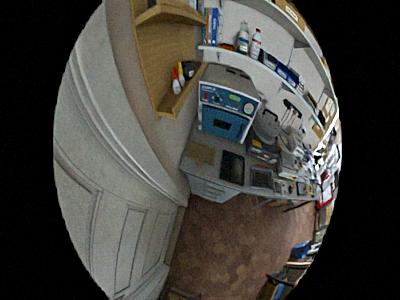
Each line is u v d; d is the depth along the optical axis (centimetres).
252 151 52.5
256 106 38.3
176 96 26.8
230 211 113.8
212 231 102.2
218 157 57.3
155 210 52.6
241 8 23.7
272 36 26.2
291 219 80.7
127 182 27.1
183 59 31.4
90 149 10.8
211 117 51.8
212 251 87.8
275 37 25.0
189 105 56.4
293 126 60.5
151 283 33.0
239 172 51.4
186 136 63.5
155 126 27.1
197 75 33.6
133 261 25.2
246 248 83.0
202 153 58.3
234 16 30.8
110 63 6.7
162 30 14.9
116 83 9.5
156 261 57.2
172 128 39.8
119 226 20.7
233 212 112.9
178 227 104.8
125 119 13.8
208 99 47.0
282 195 39.3
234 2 22.2
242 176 50.5
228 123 50.0
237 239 92.6
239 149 59.9
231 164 54.1
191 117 66.6
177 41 23.1
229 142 62.7
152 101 21.6
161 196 59.9
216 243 93.2
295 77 24.9
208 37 37.6
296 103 44.6
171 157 44.6
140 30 9.3
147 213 43.0
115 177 20.9
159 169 31.6
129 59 11.1
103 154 15.7
